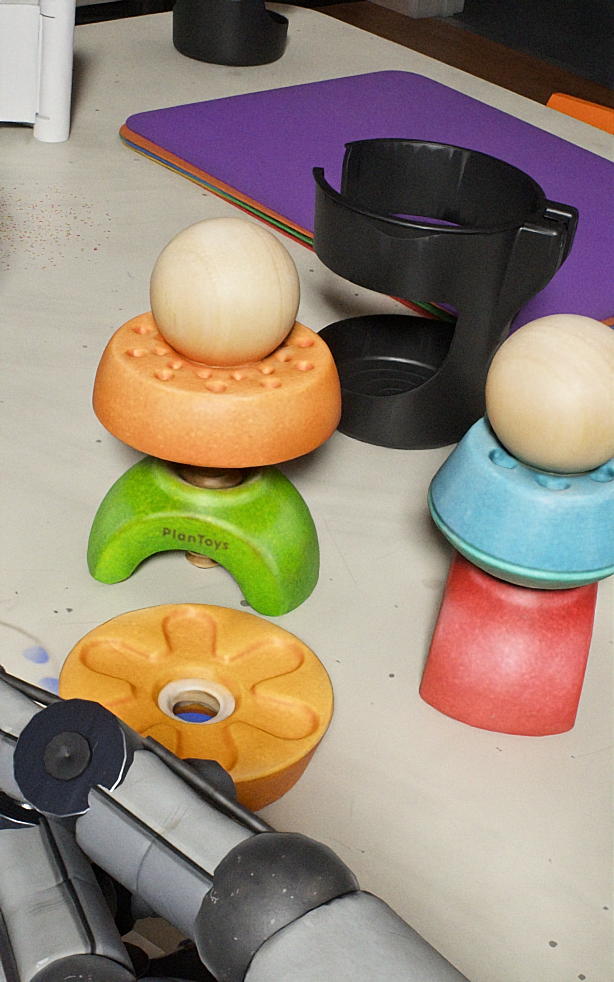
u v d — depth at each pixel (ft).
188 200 2.629
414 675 1.640
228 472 1.693
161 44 3.341
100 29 3.390
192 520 1.647
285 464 1.961
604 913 1.381
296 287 1.573
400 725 1.571
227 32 3.203
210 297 1.522
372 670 1.640
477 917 1.363
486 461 1.509
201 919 0.637
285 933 0.613
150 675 1.497
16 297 2.262
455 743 1.557
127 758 0.676
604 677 1.671
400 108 3.064
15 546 1.751
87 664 1.498
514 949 1.335
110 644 1.524
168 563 1.758
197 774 0.691
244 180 2.655
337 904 0.623
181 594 1.713
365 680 1.624
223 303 1.522
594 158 2.954
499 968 1.315
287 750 1.414
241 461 1.550
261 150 2.784
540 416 1.440
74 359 2.126
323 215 1.906
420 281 1.861
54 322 2.210
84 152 2.764
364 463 1.984
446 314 2.338
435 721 1.582
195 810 0.670
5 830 0.732
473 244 1.839
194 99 3.061
